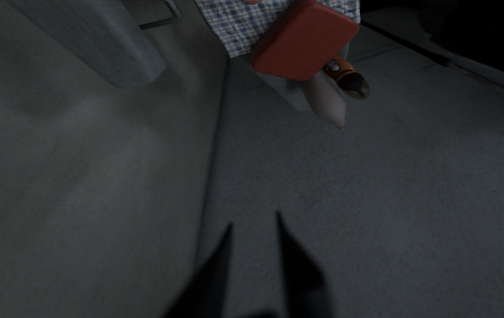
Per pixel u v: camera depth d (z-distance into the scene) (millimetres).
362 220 373
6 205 177
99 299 214
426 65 778
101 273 224
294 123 617
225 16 365
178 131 452
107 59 207
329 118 341
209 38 944
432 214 365
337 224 374
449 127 519
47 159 216
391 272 309
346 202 404
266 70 351
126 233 265
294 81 500
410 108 597
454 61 773
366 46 1002
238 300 309
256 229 387
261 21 393
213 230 397
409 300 283
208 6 347
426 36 996
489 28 526
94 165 258
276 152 534
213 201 447
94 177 253
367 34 1132
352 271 317
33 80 231
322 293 76
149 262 279
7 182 183
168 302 284
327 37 359
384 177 435
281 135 583
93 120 279
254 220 401
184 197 392
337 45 377
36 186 200
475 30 565
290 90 510
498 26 505
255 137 592
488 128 499
